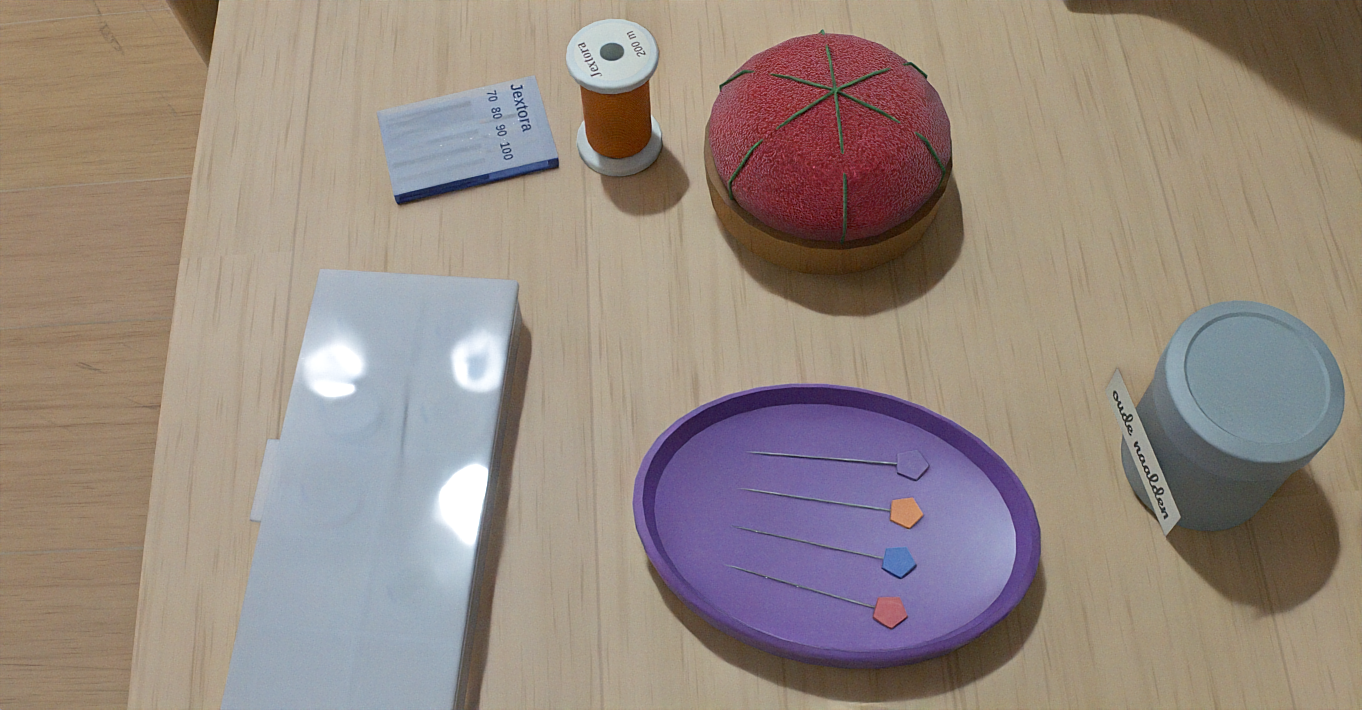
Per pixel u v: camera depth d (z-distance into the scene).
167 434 0.401
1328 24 0.472
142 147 1.386
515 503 0.390
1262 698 0.360
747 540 0.375
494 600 0.376
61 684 1.121
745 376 0.408
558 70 0.464
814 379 0.407
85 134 1.396
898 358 0.410
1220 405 0.344
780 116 0.397
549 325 0.417
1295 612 0.371
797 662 0.367
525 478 0.393
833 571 0.370
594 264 0.427
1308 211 0.434
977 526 0.376
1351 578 0.375
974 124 0.451
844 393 0.388
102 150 1.386
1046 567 0.379
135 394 1.251
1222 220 0.432
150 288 1.305
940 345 0.412
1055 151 0.446
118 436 1.231
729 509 0.379
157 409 1.243
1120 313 0.417
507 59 0.467
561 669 0.367
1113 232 0.431
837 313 0.418
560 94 0.459
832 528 0.376
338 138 0.452
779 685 0.364
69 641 1.139
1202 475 0.355
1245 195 0.437
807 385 0.388
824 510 0.379
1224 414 0.343
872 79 0.402
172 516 0.389
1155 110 0.454
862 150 0.391
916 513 0.377
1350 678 0.362
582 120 0.454
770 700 0.362
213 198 0.441
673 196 0.439
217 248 0.432
